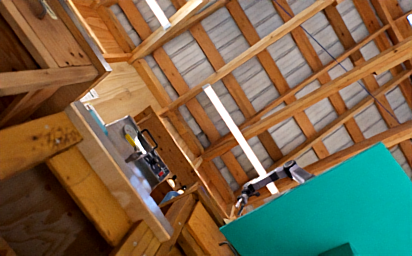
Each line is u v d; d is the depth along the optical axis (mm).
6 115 803
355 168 629
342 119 2828
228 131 2833
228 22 2764
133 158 1056
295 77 2901
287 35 2860
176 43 2704
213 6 2556
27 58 749
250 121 2675
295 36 2833
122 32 2428
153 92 2489
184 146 2515
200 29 2690
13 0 704
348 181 644
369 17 2938
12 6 693
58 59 735
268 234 758
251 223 762
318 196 678
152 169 1169
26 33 687
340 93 2986
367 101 2855
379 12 2879
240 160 2870
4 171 450
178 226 769
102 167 652
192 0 2067
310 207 694
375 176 622
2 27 739
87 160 658
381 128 3084
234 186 2878
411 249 655
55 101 965
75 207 728
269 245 769
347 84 1951
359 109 2835
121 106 1984
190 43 2738
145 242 634
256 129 2262
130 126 1230
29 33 695
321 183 664
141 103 2249
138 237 623
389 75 3057
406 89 3055
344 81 1953
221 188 2623
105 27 2381
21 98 763
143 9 2638
